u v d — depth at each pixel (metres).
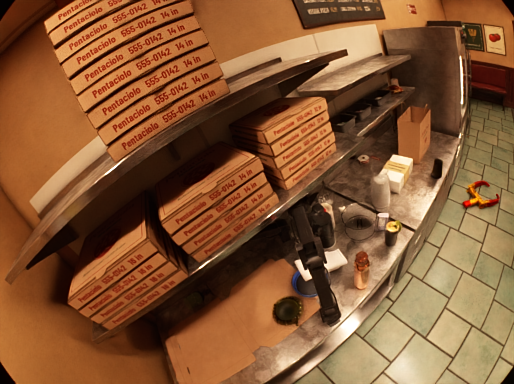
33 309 0.376
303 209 0.799
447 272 1.262
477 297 0.925
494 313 0.718
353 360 1.138
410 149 1.256
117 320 0.534
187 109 0.493
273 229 1.170
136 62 0.378
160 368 0.831
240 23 0.827
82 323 0.592
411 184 1.152
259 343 0.800
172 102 0.503
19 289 0.359
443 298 1.127
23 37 0.307
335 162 0.820
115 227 0.679
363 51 1.306
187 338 0.921
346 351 1.221
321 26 1.049
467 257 1.226
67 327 0.491
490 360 0.474
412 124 1.126
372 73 0.991
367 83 1.443
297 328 0.804
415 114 1.302
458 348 0.750
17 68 0.355
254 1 0.803
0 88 0.326
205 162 0.790
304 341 0.742
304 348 0.716
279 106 0.840
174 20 0.386
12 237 0.442
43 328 0.367
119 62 0.362
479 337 0.685
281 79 0.568
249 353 0.772
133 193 0.870
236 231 0.702
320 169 0.823
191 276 0.643
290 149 0.741
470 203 1.505
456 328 0.878
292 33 0.980
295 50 1.031
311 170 0.831
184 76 0.460
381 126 1.666
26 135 0.495
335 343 1.144
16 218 0.510
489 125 2.160
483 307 0.829
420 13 1.661
